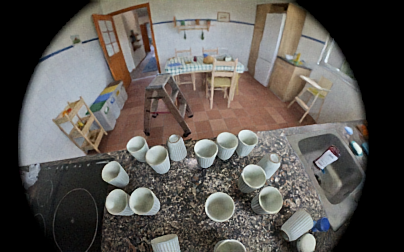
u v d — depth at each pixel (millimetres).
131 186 401
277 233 277
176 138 419
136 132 1847
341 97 1208
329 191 467
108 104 1823
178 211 348
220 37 2668
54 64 869
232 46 2890
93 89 1827
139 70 4025
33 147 692
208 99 2340
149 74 3558
